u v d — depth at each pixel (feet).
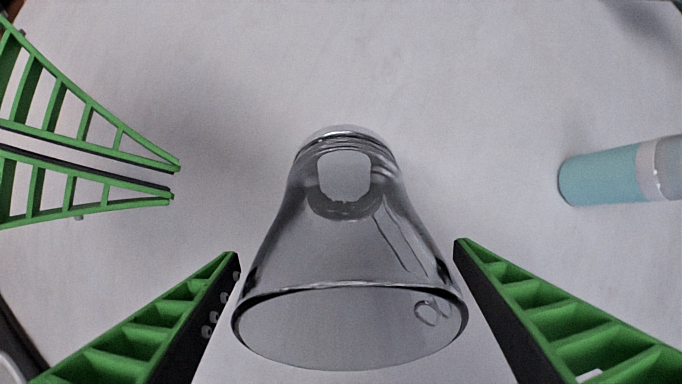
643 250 0.756
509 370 0.762
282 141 0.810
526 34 0.798
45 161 0.200
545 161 0.783
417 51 0.807
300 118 0.810
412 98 0.802
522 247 0.777
